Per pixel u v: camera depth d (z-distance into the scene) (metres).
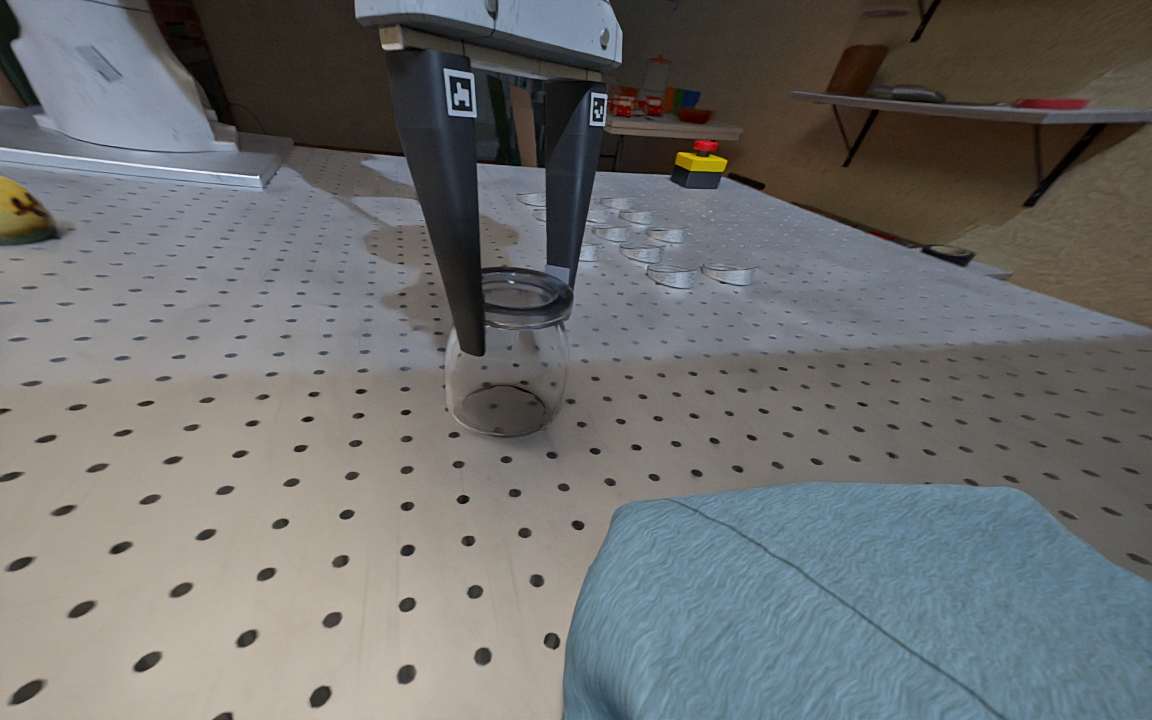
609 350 0.375
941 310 0.510
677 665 0.141
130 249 0.430
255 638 0.184
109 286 0.374
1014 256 1.485
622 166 3.656
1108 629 0.205
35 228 0.415
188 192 0.573
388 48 0.160
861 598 0.174
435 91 0.163
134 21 0.601
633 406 0.315
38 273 0.378
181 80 0.643
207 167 0.619
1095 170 1.346
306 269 0.440
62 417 0.258
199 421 0.264
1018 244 1.476
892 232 1.785
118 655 0.171
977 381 0.390
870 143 1.849
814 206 2.076
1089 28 1.365
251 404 0.279
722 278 0.523
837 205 1.977
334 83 4.113
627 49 3.479
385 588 0.195
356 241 0.513
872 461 0.294
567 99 0.225
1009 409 0.360
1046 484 0.295
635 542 0.181
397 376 0.316
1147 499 0.295
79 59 0.592
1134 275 1.295
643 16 3.261
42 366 0.290
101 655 0.171
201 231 0.483
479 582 0.200
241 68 3.937
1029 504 0.255
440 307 0.406
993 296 0.556
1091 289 1.356
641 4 3.278
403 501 0.230
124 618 0.181
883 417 0.335
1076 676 0.168
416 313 0.393
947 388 0.377
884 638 0.161
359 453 0.254
